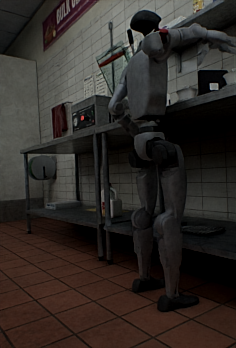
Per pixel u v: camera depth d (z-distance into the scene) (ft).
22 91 14.422
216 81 4.443
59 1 12.515
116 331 3.641
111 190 7.733
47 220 13.533
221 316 3.904
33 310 4.327
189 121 5.444
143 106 4.288
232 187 6.356
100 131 6.235
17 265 6.639
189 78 7.156
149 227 4.872
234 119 5.478
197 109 4.445
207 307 4.178
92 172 10.990
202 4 6.189
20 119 14.342
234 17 5.900
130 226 6.170
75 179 12.100
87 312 4.182
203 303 4.310
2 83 13.879
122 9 9.117
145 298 4.561
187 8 7.119
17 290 5.139
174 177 4.118
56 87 13.116
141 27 4.478
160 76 4.259
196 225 5.736
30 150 9.641
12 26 15.857
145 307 4.256
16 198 14.172
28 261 6.917
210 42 3.770
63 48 12.396
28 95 14.592
